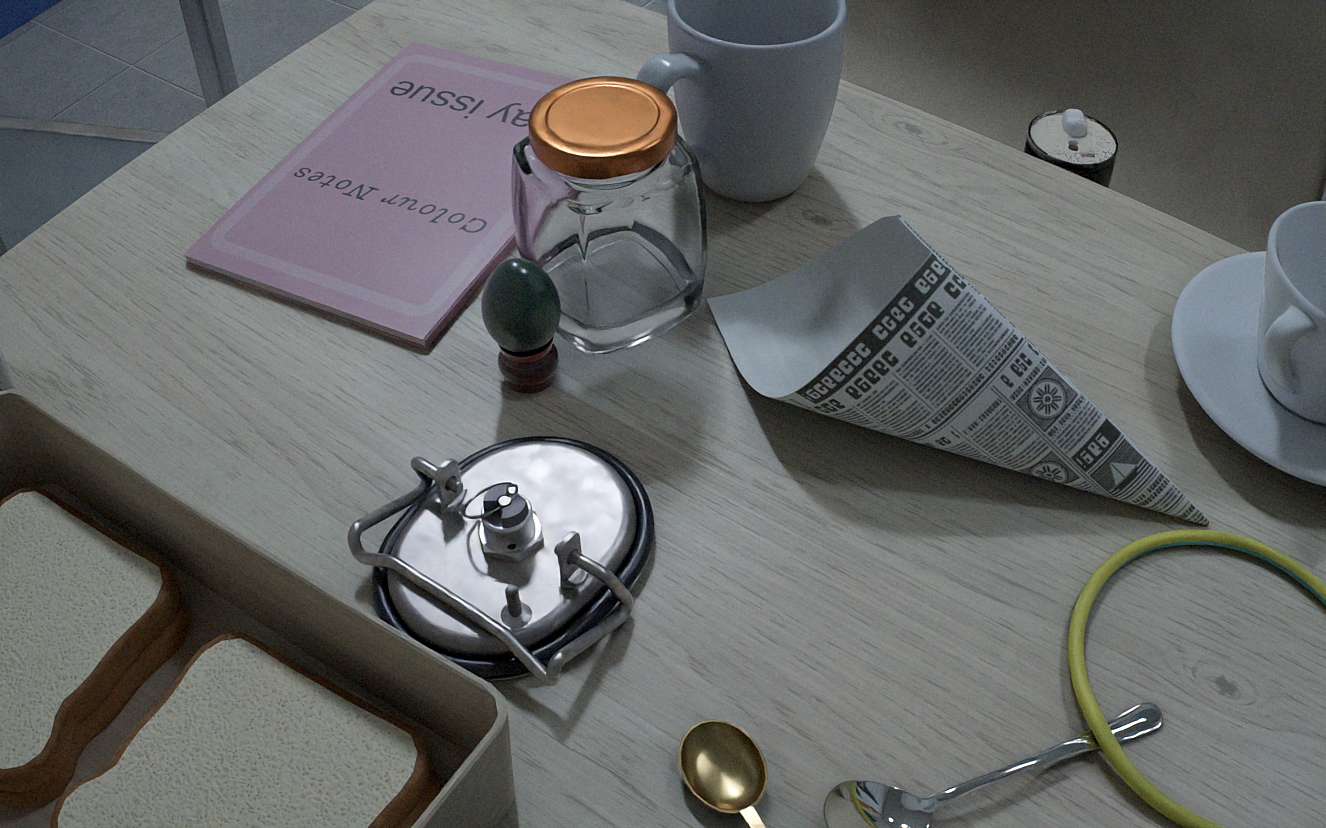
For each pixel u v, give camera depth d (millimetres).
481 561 499
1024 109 1127
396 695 456
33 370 593
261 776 420
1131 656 479
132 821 407
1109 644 484
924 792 446
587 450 543
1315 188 945
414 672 433
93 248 652
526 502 490
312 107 728
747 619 497
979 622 493
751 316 604
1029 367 511
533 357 560
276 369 589
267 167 691
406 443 558
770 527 525
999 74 1136
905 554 515
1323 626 483
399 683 447
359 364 590
